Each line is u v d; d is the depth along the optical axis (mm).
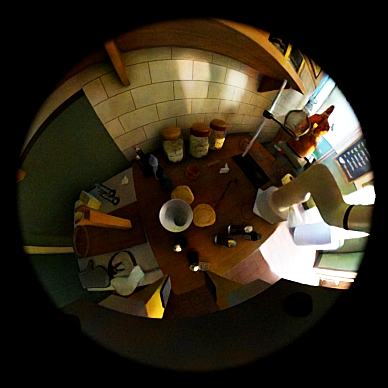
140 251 274
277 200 237
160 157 407
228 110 343
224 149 451
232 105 317
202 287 813
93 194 345
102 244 248
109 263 217
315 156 699
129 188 370
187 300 724
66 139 106
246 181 377
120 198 349
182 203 225
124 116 199
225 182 368
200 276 231
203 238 282
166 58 84
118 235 275
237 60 101
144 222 291
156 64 93
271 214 264
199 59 105
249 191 358
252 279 834
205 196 340
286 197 200
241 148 470
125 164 388
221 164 405
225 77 178
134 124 247
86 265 196
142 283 225
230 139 499
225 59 105
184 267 242
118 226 223
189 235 284
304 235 817
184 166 389
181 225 294
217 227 298
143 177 361
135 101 175
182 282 219
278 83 131
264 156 467
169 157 346
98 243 246
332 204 68
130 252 254
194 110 301
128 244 267
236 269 912
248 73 153
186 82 178
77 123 105
